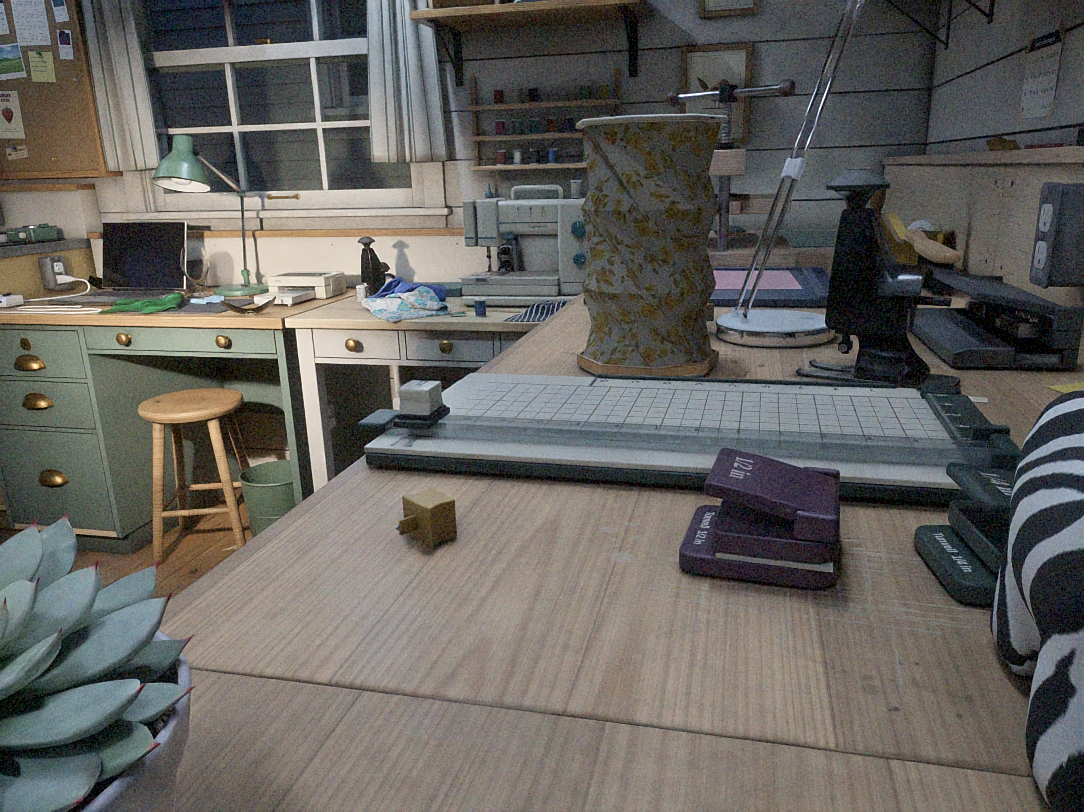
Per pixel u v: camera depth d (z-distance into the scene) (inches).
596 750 10.46
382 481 19.86
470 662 12.41
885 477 17.52
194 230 108.56
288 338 84.43
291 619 13.77
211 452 111.10
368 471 20.56
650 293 27.47
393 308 83.29
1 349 92.12
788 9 86.38
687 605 13.85
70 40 102.87
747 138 90.16
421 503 16.22
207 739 10.89
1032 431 11.13
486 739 10.72
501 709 11.32
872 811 9.37
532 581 14.80
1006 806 9.40
